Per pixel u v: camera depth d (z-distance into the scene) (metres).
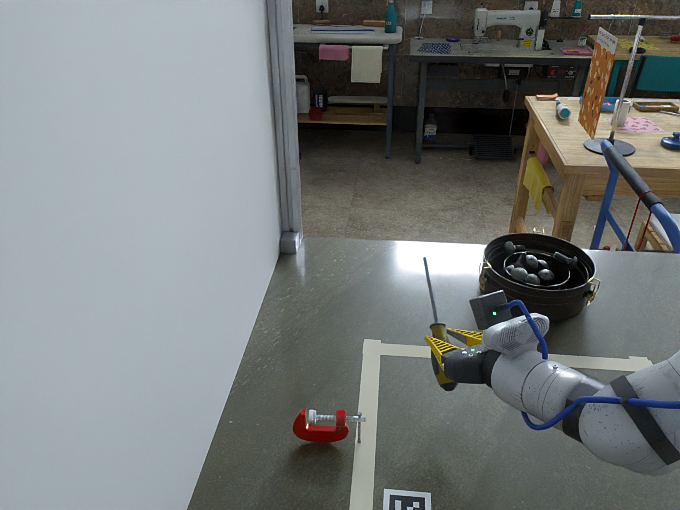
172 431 0.670
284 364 0.965
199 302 0.743
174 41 0.621
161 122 0.596
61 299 0.429
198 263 0.732
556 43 3.914
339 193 3.645
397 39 3.673
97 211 0.475
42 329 0.408
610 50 1.901
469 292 1.142
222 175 0.817
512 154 4.055
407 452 0.810
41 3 0.390
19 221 0.377
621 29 4.067
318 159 4.133
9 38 0.360
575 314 1.068
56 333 0.425
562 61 3.559
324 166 4.022
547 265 1.141
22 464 0.393
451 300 1.120
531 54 3.636
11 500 0.384
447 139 4.475
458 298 1.125
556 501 0.744
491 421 0.858
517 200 2.922
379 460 0.798
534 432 0.840
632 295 1.133
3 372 0.369
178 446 0.692
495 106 4.445
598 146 2.124
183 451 0.710
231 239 0.878
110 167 0.493
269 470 0.785
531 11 3.654
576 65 3.578
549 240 1.188
